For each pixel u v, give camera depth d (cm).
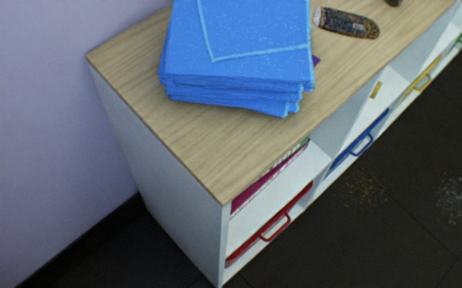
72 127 79.1
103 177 101.5
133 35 68.9
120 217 123.8
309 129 60.8
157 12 72.0
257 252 125.1
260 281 126.0
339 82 65.6
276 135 60.0
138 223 133.8
